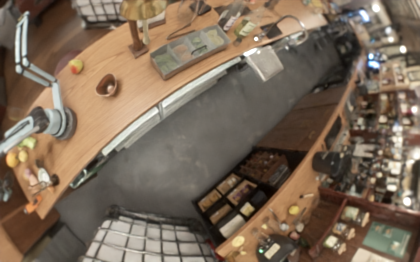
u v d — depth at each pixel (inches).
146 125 47.29
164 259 36.15
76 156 19.15
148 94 24.07
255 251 37.70
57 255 23.55
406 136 24.75
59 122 14.34
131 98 22.97
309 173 44.24
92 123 20.37
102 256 25.42
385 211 20.81
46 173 15.52
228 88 75.11
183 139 67.93
